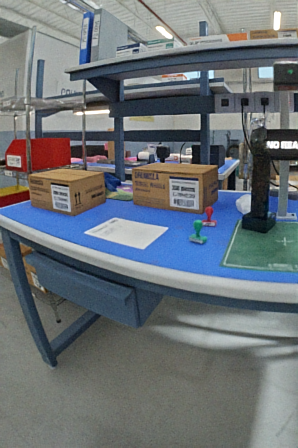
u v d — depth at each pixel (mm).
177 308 1343
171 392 707
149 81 1789
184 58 901
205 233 654
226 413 588
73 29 6766
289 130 707
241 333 1097
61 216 735
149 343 1021
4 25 3647
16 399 477
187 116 8276
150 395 681
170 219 767
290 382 711
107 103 2077
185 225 716
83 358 843
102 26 1047
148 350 968
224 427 518
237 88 7719
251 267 457
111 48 1134
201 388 733
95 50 1039
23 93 2902
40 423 410
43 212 754
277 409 575
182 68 1130
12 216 674
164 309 1328
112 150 2072
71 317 1141
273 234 617
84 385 675
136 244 573
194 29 7421
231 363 881
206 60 875
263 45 795
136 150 6045
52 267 572
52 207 771
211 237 626
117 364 846
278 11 4242
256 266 460
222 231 665
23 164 1087
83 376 728
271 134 724
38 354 785
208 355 944
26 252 1419
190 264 484
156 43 985
